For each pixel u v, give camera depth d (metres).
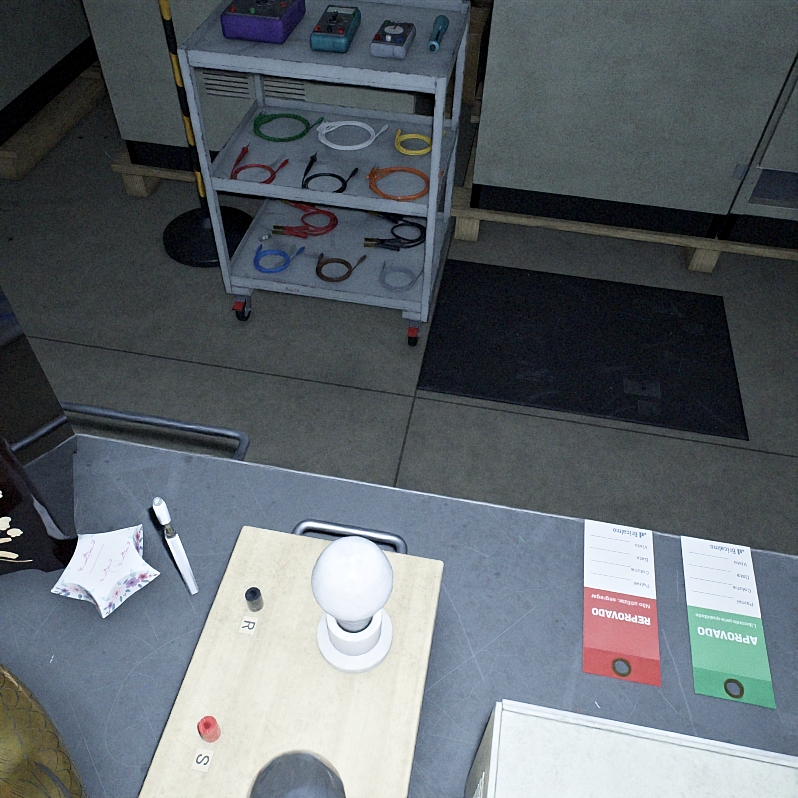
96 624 0.664
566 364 2.058
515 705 0.436
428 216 1.754
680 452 1.859
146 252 2.356
